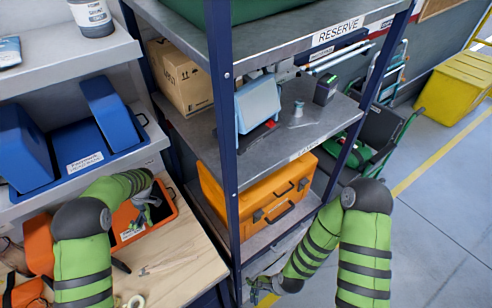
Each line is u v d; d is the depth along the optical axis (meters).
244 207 0.990
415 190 2.246
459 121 2.845
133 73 0.946
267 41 0.474
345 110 0.895
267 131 0.800
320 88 0.869
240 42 0.474
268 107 0.728
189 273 0.971
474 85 2.422
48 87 0.794
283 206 1.231
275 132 0.827
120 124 0.734
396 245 1.921
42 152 0.725
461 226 2.011
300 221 1.254
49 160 0.751
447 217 2.066
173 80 0.799
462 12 2.479
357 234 0.510
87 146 0.813
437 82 2.678
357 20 0.550
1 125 0.658
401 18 0.669
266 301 1.688
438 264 1.822
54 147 0.814
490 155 2.500
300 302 1.680
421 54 2.503
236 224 0.815
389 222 0.517
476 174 2.349
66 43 0.625
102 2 0.608
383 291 0.475
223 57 0.400
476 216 2.066
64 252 0.464
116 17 0.808
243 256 1.157
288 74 1.004
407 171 2.390
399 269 1.805
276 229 1.241
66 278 0.455
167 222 1.109
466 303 1.655
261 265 1.396
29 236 0.929
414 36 2.168
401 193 2.229
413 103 3.082
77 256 0.464
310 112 0.882
